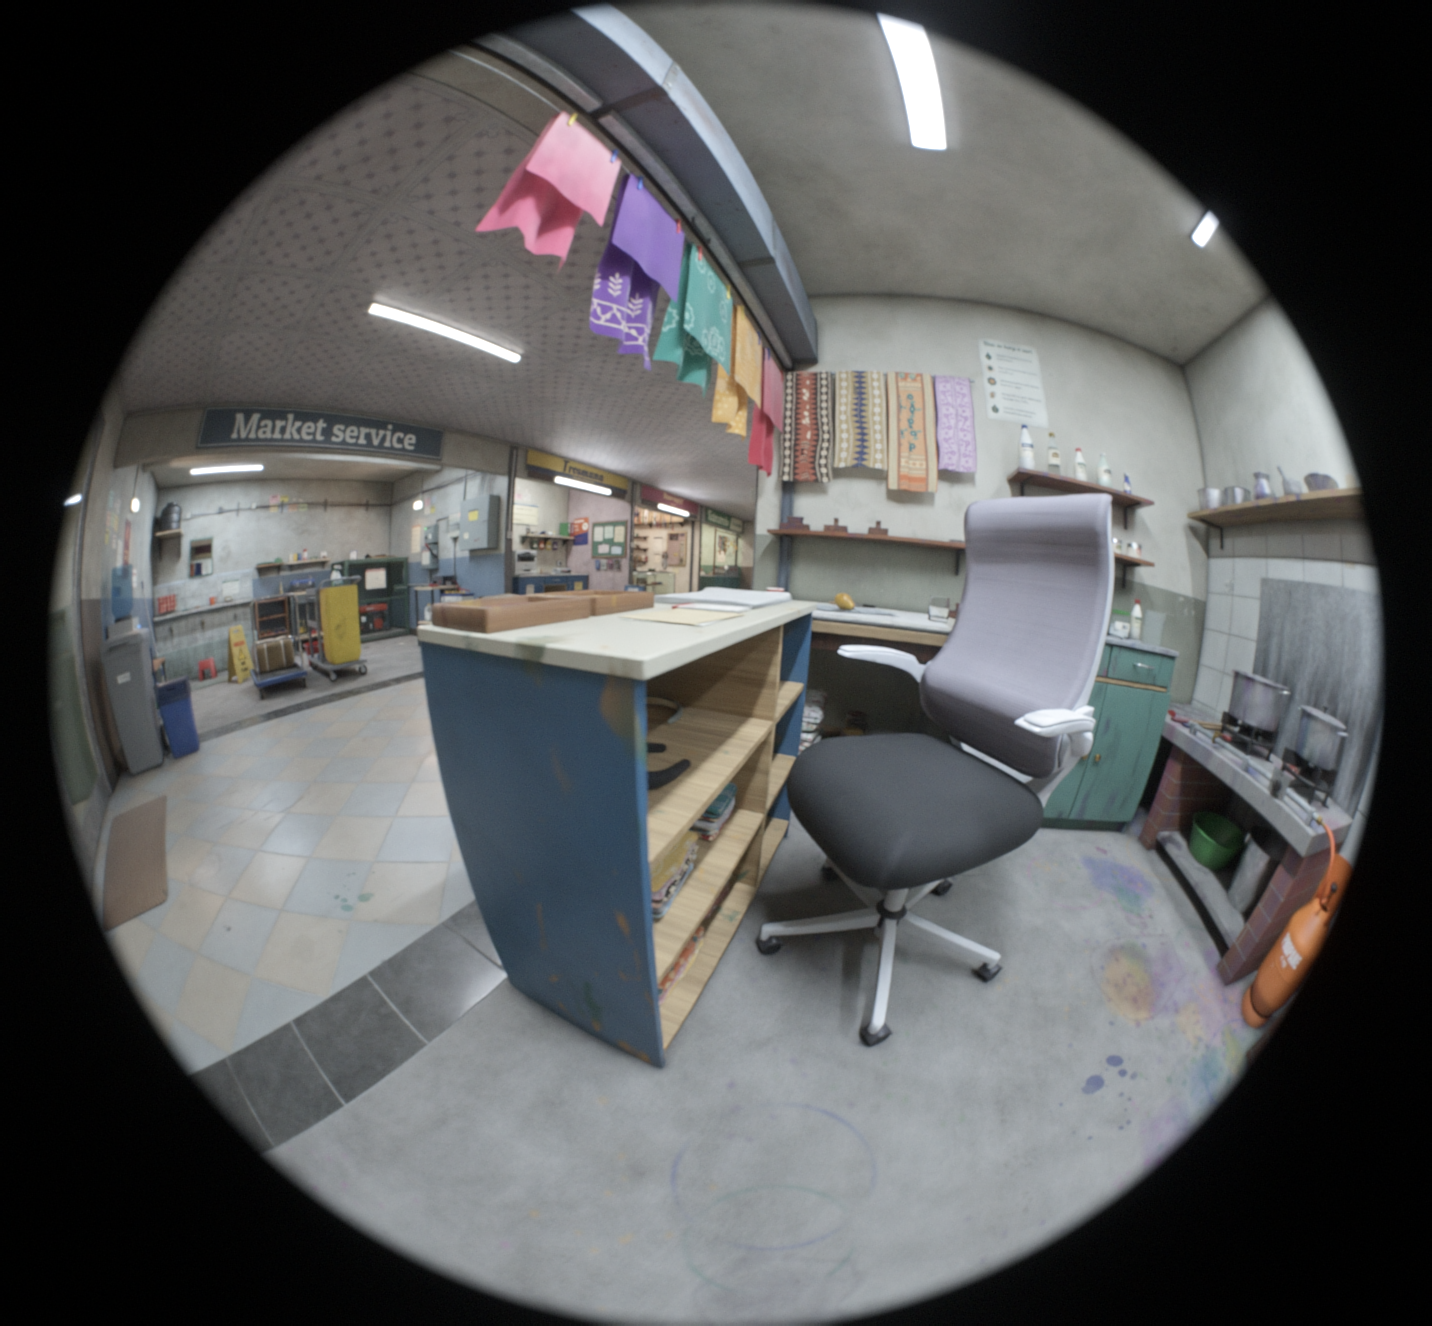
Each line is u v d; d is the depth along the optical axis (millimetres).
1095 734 1191
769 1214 223
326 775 1415
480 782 537
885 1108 436
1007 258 887
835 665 2054
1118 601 1390
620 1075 542
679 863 701
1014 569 816
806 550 2001
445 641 503
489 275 1172
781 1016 719
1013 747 725
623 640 462
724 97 360
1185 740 873
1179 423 942
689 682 1044
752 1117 457
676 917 668
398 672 3338
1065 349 1185
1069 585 667
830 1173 304
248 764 1238
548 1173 270
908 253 1120
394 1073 361
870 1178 273
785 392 1801
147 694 669
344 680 2922
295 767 1388
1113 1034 362
